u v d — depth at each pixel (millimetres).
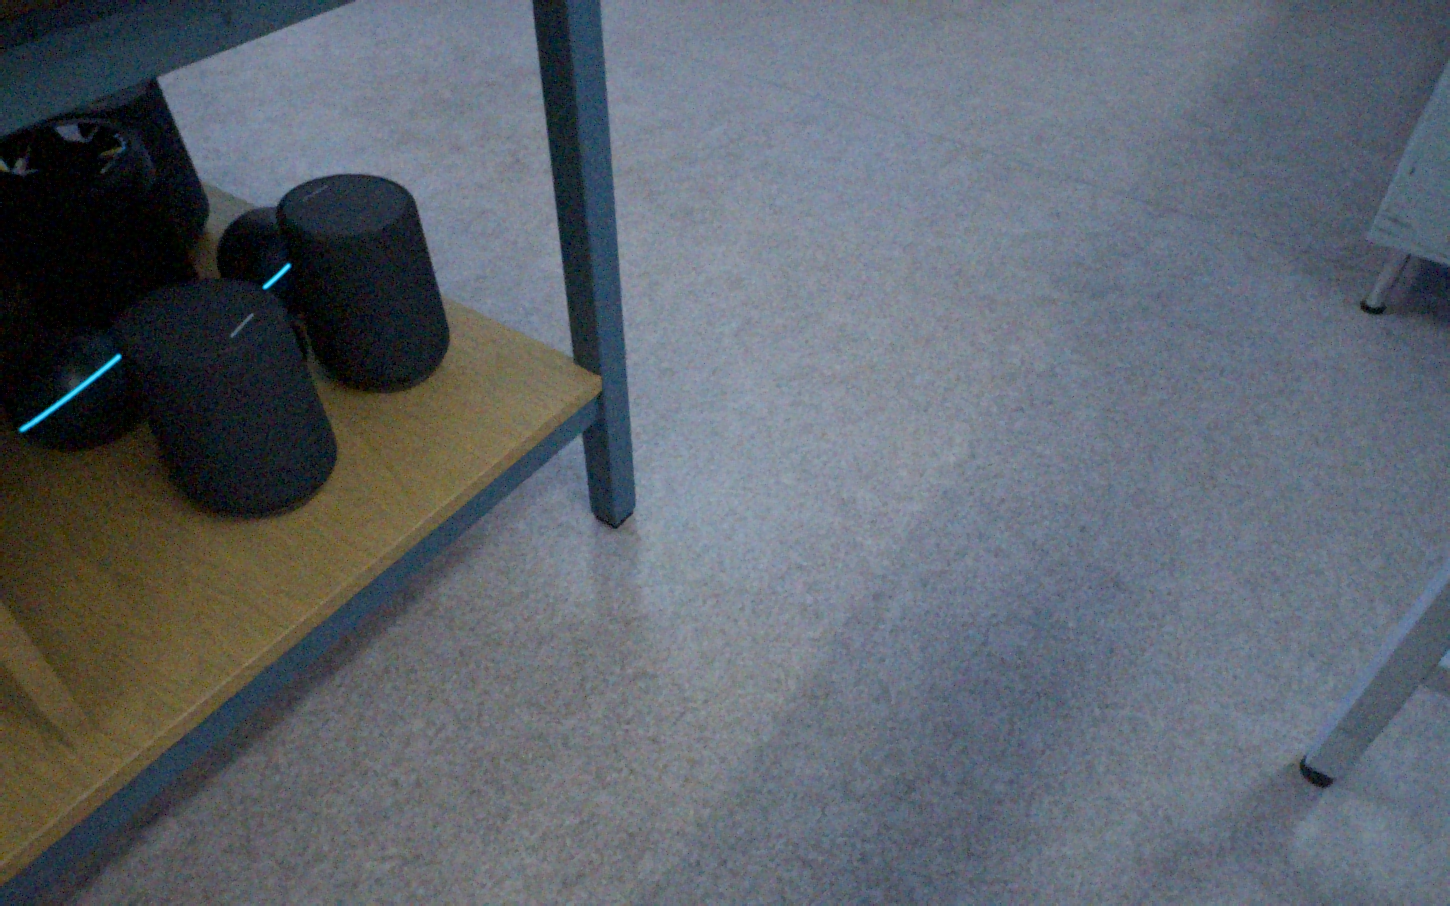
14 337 1088
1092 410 1409
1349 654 1128
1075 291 1611
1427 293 1629
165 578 864
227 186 1774
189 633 825
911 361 1476
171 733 769
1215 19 2416
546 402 1034
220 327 810
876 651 1117
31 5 484
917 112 2037
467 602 1151
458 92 2051
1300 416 1410
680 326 1522
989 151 1929
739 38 2272
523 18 2321
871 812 984
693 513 1256
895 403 1410
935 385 1440
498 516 1245
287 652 848
